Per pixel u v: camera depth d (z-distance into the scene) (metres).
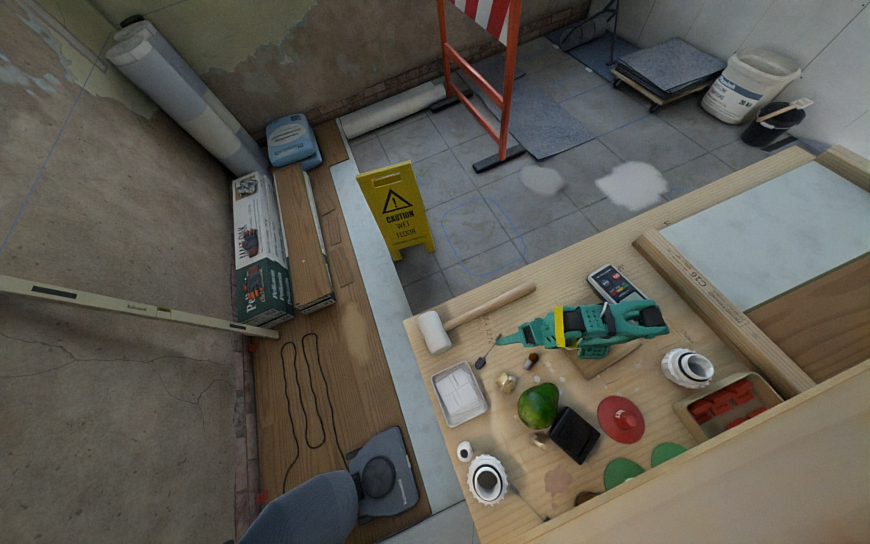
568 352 0.614
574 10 2.612
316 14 1.938
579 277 0.707
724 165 1.706
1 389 0.700
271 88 2.190
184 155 1.756
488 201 1.855
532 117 2.161
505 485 0.505
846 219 0.653
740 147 1.749
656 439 0.536
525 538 0.238
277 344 1.595
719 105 1.828
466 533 0.850
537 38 2.678
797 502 0.219
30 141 0.986
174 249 1.382
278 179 2.022
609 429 0.548
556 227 1.684
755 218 0.687
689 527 0.221
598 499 0.245
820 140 1.634
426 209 1.904
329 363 1.497
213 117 1.754
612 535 0.226
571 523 0.233
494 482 0.543
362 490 1.142
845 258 0.614
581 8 2.622
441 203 1.908
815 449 0.231
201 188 1.780
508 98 1.539
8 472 0.660
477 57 2.621
